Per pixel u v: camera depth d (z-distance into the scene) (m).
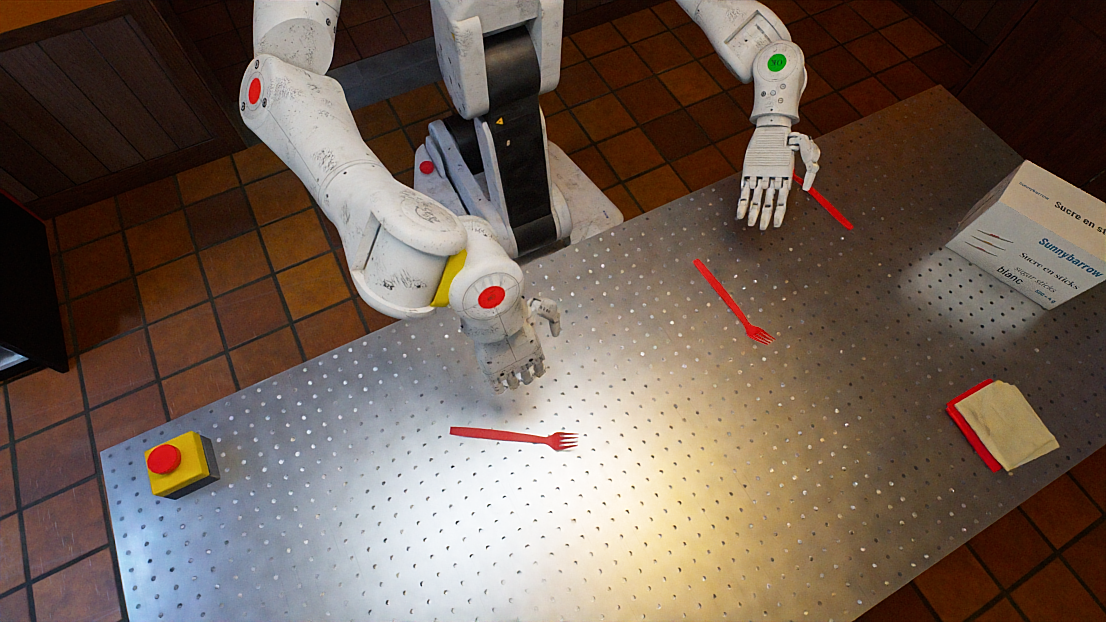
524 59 1.031
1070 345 0.964
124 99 1.729
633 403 0.903
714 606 0.778
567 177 1.571
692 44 2.371
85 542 1.482
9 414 1.628
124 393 1.663
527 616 0.768
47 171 1.793
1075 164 1.480
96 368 1.693
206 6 2.418
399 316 0.528
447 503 0.831
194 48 1.895
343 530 0.811
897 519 0.833
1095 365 0.948
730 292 0.999
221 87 2.087
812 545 0.815
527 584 0.785
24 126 1.654
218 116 1.917
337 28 2.371
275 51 0.662
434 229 0.501
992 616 1.447
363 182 0.544
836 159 1.135
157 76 1.721
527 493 0.839
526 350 0.683
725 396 0.911
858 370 0.936
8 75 1.532
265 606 0.767
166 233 1.908
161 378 1.685
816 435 0.886
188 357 1.715
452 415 0.889
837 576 0.798
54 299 1.774
